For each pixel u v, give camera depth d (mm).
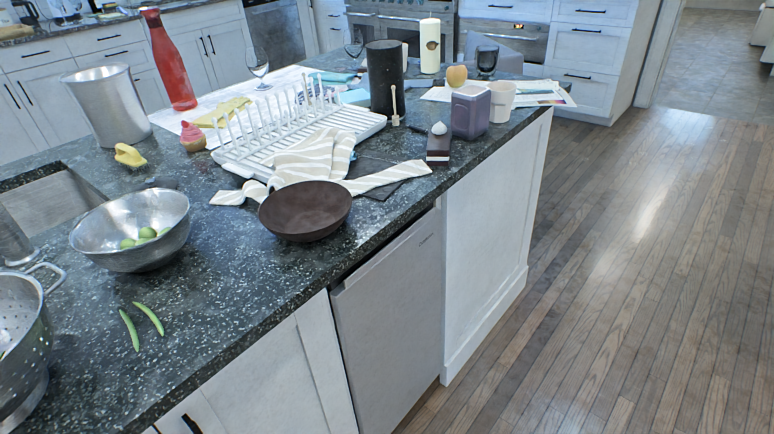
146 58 3273
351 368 958
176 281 713
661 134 2956
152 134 1237
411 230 949
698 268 1900
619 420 1378
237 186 957
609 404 1424
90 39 2956
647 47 3129
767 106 3201
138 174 1038
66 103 2984
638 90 3290
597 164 2690
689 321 1672
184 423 628
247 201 902
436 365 1387
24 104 2805
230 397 696
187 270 734
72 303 687
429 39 1435
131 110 1155
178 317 646
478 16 3220
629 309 1741
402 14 3592
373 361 1029
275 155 928
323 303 790
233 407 710
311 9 4251
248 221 841
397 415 1275
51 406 538
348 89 1436
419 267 1043
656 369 1515
